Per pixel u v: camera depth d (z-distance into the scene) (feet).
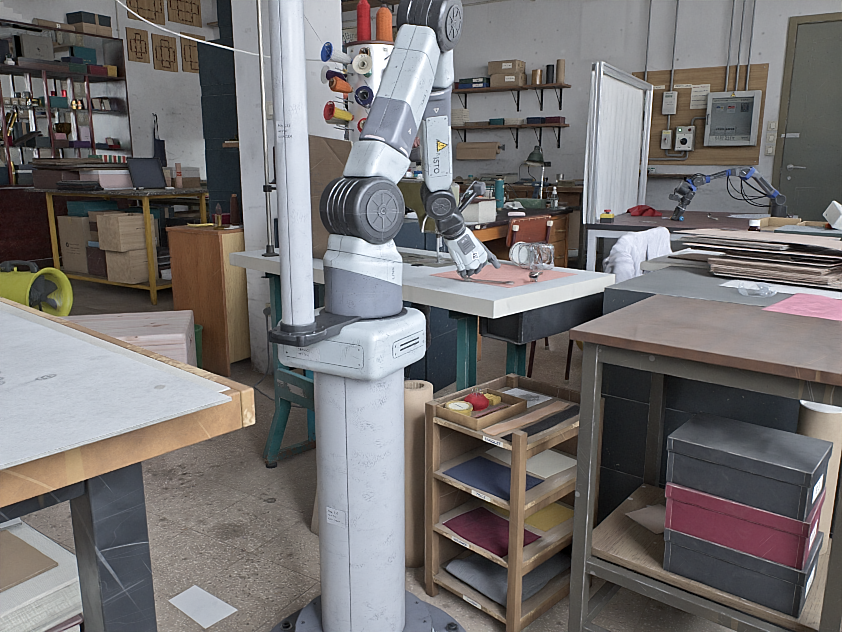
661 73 20.008
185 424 1.582
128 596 1.689
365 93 8.686
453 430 5.623
